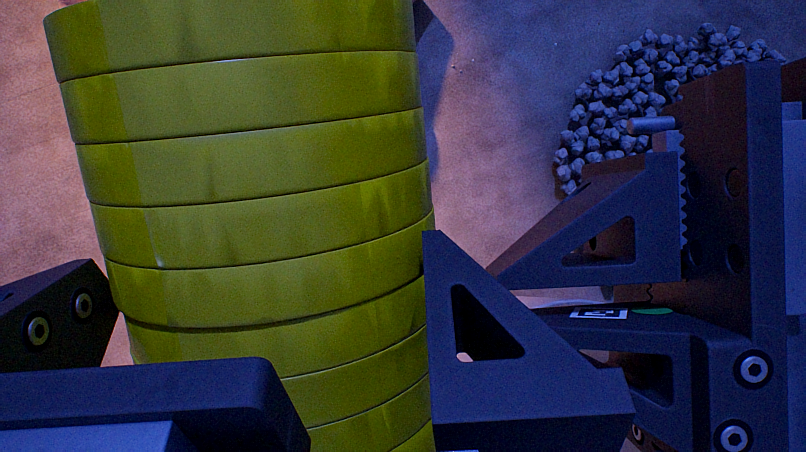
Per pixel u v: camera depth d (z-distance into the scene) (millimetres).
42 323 110
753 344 114
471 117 410
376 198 115
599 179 161
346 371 118
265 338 112
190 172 103
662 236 138
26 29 383
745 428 115
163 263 109
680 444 123
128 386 72
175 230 106
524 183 412
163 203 105
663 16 428
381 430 125
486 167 410
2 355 100
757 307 114
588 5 423
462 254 116
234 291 108
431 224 136
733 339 115
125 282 117
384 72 114
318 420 118
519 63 416
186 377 72
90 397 72
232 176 103
